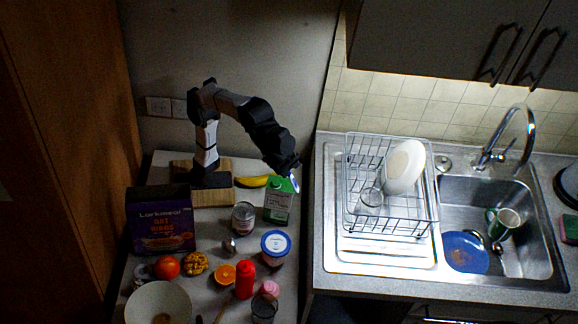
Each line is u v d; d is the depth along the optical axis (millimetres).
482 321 1742
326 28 1582
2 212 1295
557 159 1936
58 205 1260
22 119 1032
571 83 1295
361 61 1274
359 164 1845
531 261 1770
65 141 1231
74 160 1302
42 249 1429
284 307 1685
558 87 1307
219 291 1698
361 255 1630
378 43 1231
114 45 1542
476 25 1180
